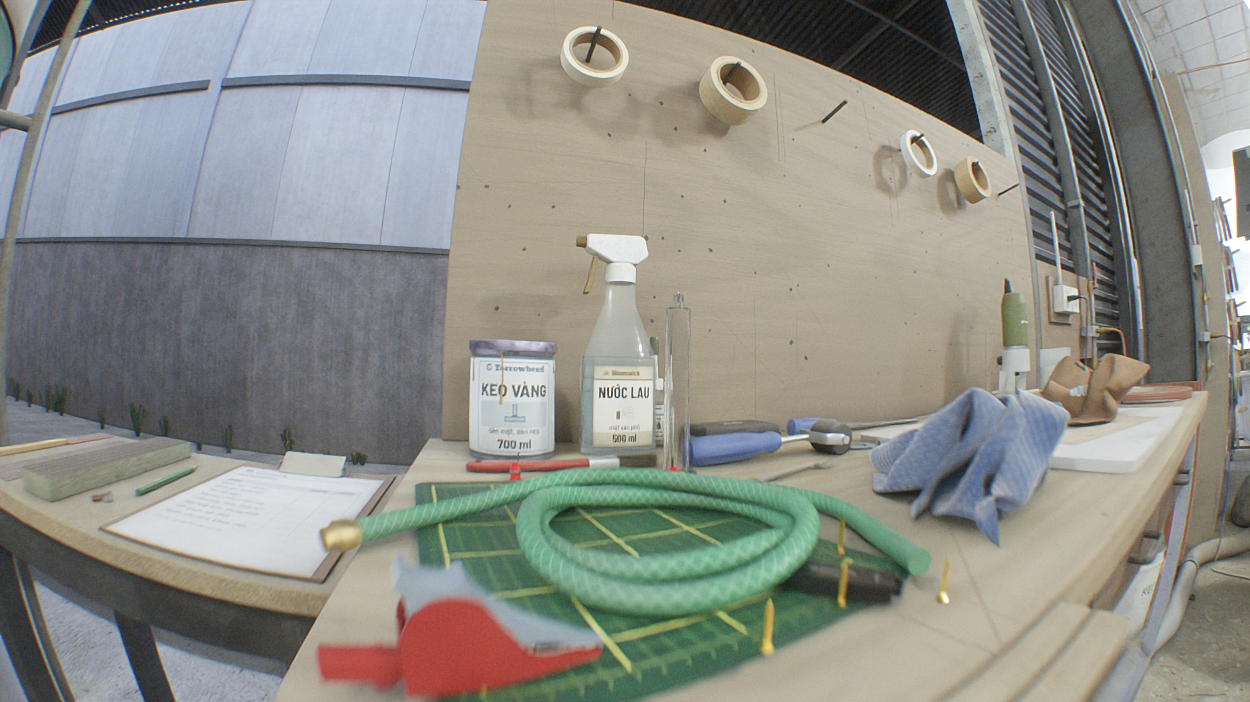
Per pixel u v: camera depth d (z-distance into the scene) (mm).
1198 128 3545
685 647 148
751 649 144
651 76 743
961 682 105
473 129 635
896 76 4012
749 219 779
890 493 347
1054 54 1881
